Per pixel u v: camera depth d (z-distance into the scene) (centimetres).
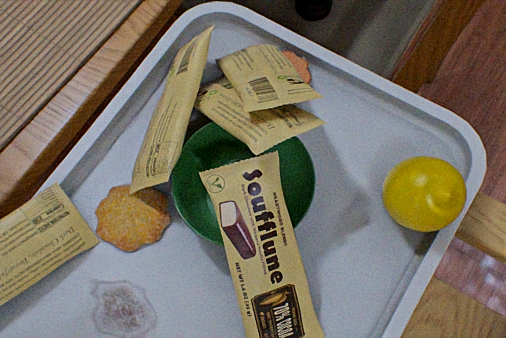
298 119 45.7
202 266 51.3
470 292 127.1
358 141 55.3
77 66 59.5
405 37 95.5
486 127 140.8
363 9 97.4
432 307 70.7
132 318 49.8
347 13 97.2
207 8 58.7
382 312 49.7
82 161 53.8
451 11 67.2
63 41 60.6
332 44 95.2
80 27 61.1
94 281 51.0
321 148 55.1
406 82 82.5
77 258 51.7
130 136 55.8
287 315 47.4
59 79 59.0
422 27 151.0
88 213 53.2
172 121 50.6
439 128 55.2
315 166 54.5
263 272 46.2
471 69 146.5
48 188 50.8
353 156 54.8
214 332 49.3
